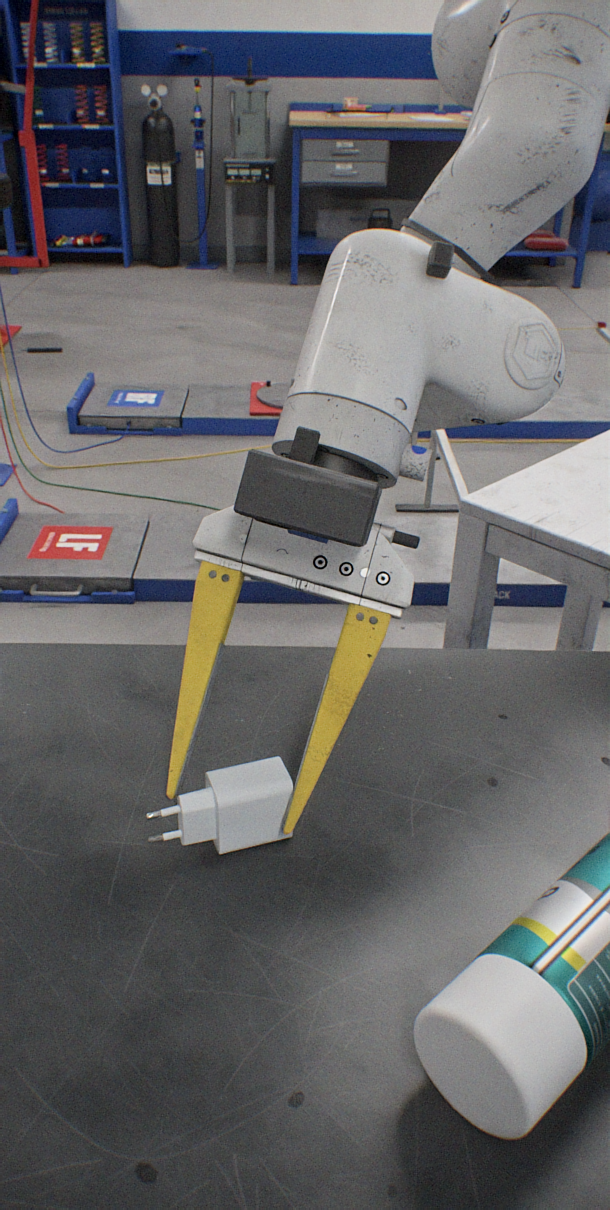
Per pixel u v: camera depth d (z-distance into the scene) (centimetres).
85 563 250.8
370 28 561.7
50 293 546.2
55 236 623.3
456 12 64.1
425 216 62.1
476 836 54.4
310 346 52.5
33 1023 43.8
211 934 48.2
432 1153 38.8
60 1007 44.5
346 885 51.1
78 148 595.9
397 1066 42.1
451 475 248.0
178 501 301.4
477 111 59.3
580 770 59.4
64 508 296.7
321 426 50.5
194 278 586.3
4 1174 37.8
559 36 57.0
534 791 57.7
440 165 600.3
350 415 50.4
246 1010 44.5
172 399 367.3
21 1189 37.3
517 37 58.2
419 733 62.4
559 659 70.2
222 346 457.5
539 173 58.8
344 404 50.4
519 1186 37.7
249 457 45.0
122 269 605.9
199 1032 43.5
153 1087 41.1
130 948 47.4
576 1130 39.7
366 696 65.8
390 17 558.6
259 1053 42.6
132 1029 43.6
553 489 104.8
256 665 69.0
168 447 343.0
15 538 262.9
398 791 57.5
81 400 361.7
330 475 44.6
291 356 444.6
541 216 62.5
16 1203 36.9
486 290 53.9
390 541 52.8
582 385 409.8
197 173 592.7
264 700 65.3
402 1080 41.6
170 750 60.6
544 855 53.2
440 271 50.9
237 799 50.9
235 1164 38.3
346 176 541.8
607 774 59.2
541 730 62.8
